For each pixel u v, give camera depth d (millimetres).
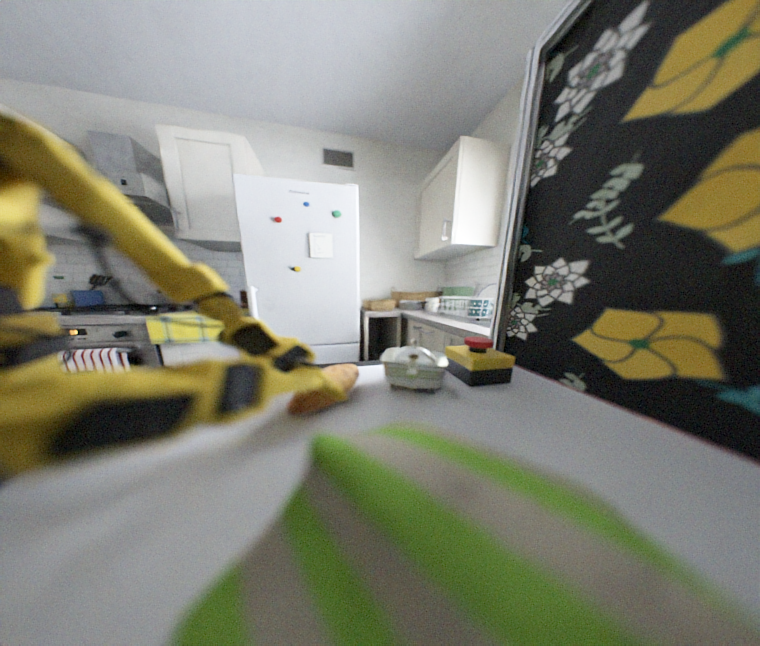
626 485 131
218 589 81
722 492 126
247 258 905
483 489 81
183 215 1060
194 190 1053
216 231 1104
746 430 150
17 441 52
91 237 105
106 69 1002
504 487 83
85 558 94
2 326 104
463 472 89
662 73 182
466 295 1256
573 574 59
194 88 1094
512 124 1088
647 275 195
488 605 57
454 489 81
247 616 74
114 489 127
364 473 86
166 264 133
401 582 65
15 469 51
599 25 224
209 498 122
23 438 52
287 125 1332
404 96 1133
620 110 210
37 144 95
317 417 201
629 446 164
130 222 118
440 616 58
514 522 71
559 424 192
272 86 1081
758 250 143
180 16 808
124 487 128
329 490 89
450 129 1360
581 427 188
